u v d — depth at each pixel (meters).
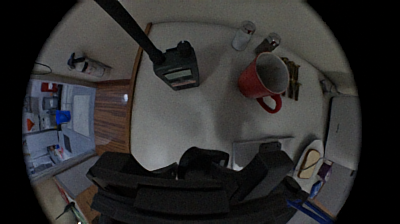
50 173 0.405
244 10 0.128
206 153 0.144
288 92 0.211
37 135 0.692
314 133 0.216
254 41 0.199
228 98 0.232
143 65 0.235
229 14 0.155
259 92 0.158
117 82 0.991
